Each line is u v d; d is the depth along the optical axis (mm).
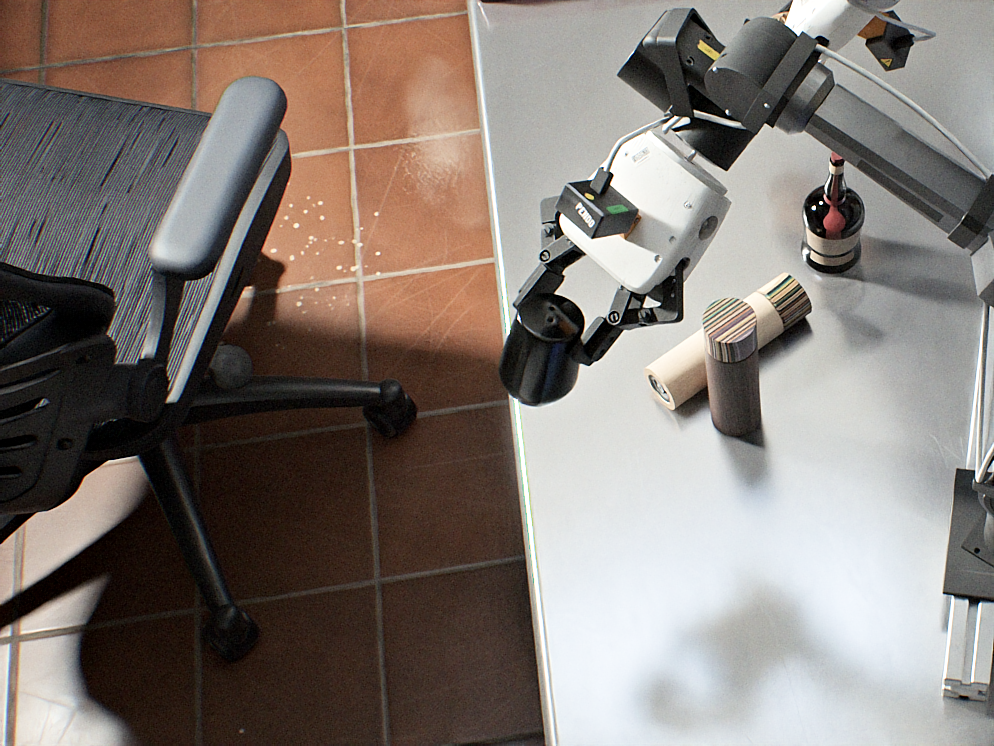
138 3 3257
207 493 2757
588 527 1809
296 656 2623
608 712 1711
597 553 1795
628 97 2088
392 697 2592
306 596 2671
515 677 2607
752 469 1842
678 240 1434
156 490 2573
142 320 2250
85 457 2187
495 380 2859
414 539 2718
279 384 2666
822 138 1382
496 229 1995
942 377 1898
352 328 2908
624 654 1741
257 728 2568
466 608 2662
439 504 2748
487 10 2154
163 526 2729
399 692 2596
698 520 1813
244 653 2626
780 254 1977
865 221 1999
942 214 1378
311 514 2739
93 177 2347
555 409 1878
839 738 1698
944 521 1813
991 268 1373
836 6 1803
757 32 1376
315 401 2686
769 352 1913
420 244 2991
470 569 2694
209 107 3137
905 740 1697
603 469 1842
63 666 2615
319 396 2682
